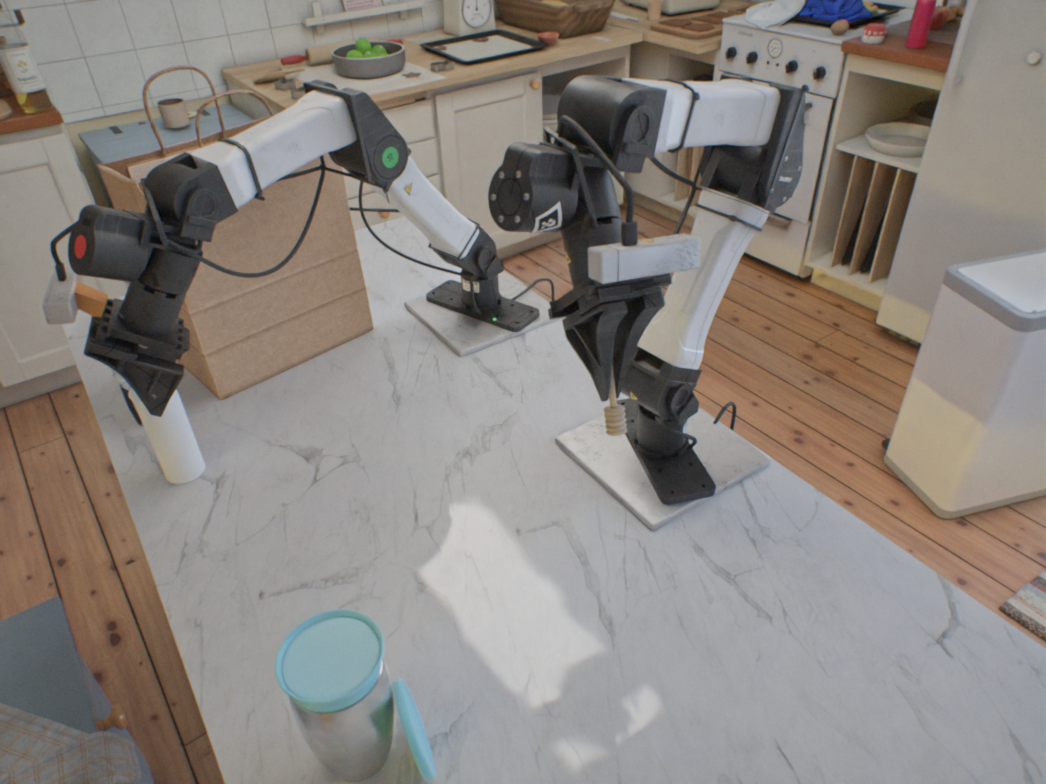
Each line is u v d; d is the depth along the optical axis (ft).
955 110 7.150
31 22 7.704
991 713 2.330
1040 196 6.845
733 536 2.918
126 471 3.335
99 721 3.435
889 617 2.609
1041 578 5.945
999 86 6.785
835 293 9.512
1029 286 5.636
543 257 10.565
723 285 2.892
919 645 2.521
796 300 9.412
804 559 2.818
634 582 2.759
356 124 3.037
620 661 2.506
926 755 2.234
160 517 3.104
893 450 6.874
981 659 2.475
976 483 6.263
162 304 2.807
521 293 4.336
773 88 2.542
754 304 9.371
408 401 3.666
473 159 9.218
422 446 3.398
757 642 2.546
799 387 8.006
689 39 9.264
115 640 5.798
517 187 2.084
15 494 7.118
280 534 3.006
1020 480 6.409
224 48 8.807
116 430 3.565
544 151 2.057
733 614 2.637
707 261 2.806
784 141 2.603
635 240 2.003
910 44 7.468
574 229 2.236
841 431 7.424
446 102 8.630
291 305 3.781
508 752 2.277
